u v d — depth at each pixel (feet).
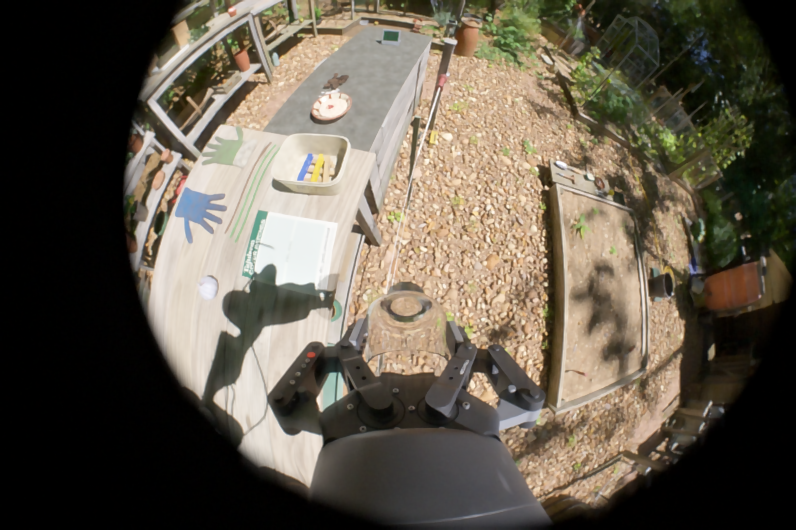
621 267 4.543
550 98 7.842
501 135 5.720
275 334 0.751
